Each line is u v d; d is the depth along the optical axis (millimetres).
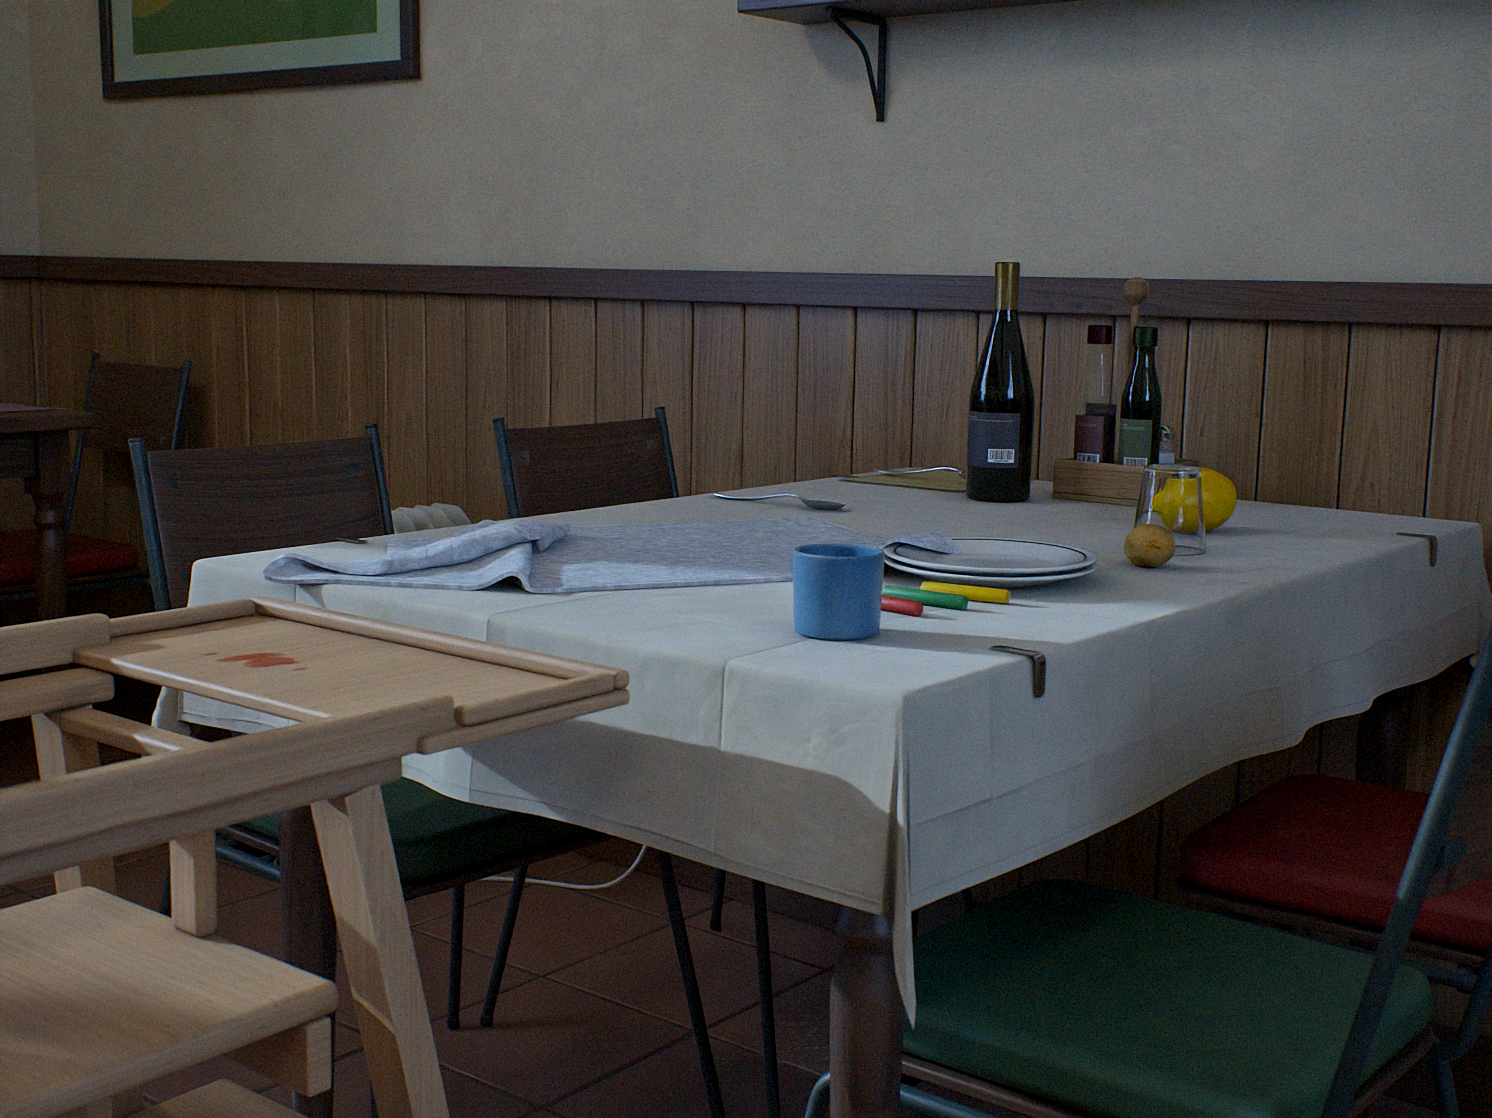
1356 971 1541
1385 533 2063
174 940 1284
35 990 1195
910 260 2682
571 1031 2501
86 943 1277
